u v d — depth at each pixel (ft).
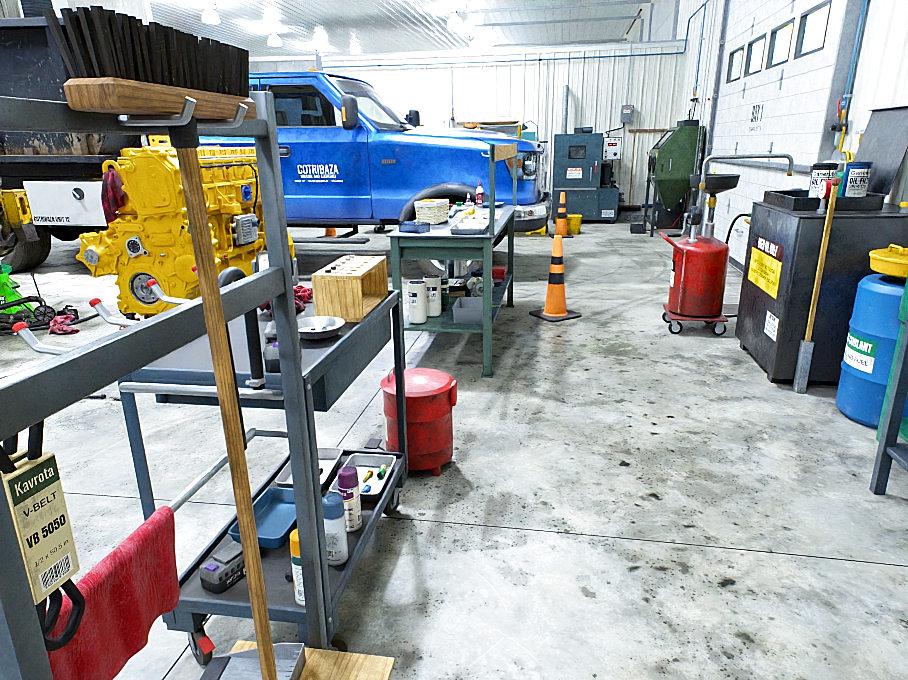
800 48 17.377
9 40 20.108
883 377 9.643
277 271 3.724
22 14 46.959
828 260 10.760
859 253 10.650
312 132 19.839
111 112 2.232
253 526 3.127
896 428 7.850
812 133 15.961
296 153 20.036
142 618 3.057
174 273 12.206
